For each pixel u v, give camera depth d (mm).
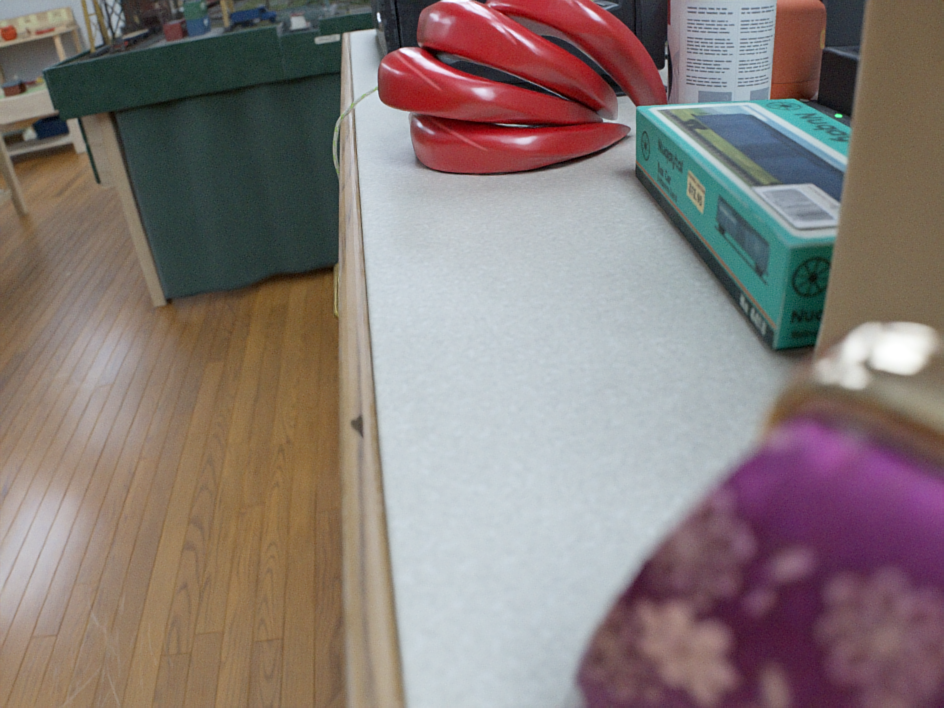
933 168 144
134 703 1128
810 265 207
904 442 58
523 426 207
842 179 247
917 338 60
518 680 138
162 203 2203
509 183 387
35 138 5018
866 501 58
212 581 1358
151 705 1124
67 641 1245
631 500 178
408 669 142
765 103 346
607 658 86
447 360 241
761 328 230
